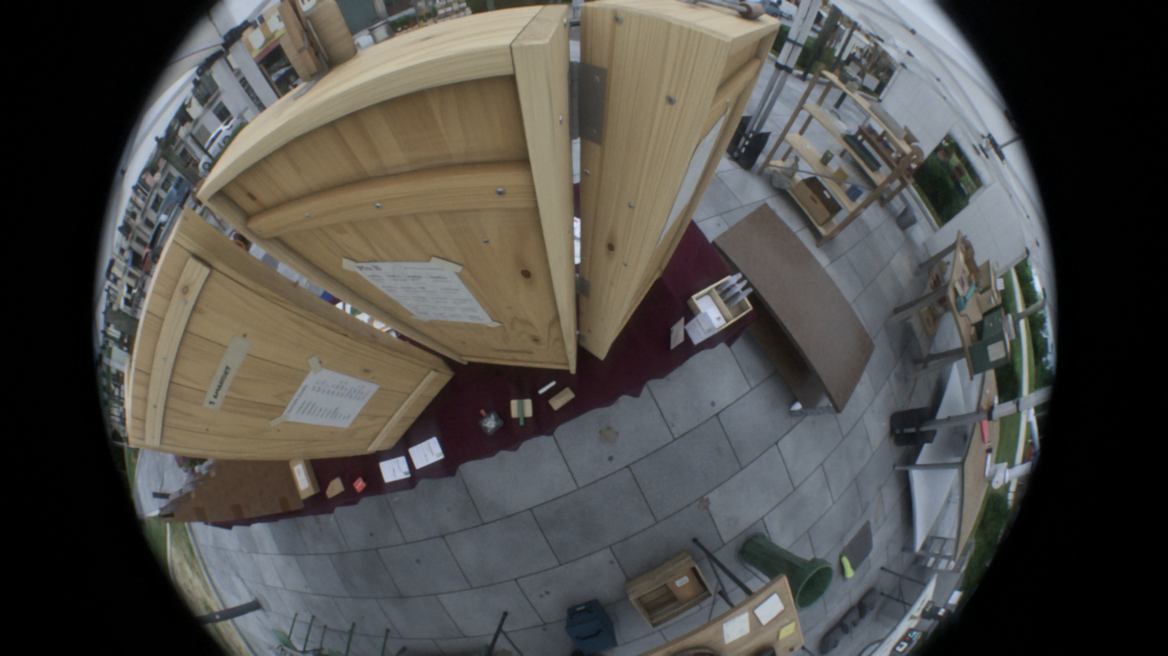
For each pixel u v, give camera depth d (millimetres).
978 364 550
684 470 1391
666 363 854
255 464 519
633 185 216
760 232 1374
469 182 149
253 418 255
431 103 105
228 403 200
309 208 154
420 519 1290
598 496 1359
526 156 144
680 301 920
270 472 575
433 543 1241
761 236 1365
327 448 474
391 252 249
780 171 1980
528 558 1235
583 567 1215
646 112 150
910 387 1421
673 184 189
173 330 91
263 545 984
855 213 1365
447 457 765
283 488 600
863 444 1328
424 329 544
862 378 1497
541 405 819
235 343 196
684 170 178
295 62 77
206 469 307
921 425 1009
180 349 107
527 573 1200
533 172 135
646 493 1357
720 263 968
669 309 911
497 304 377
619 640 1009
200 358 142
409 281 315
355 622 899
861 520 1112
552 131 110
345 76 81
